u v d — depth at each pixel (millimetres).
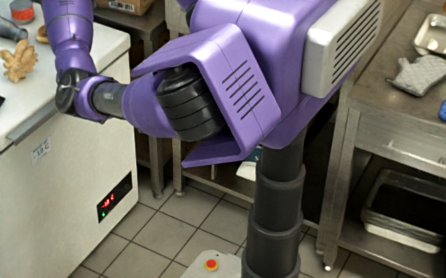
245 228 2930
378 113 2195
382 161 2990
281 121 1394
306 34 1349
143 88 1347
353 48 1472
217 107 1265
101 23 2586
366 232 2670
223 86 1200
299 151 1720
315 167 3003
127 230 2906
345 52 1434
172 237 2882
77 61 1755
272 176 1758
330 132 3190
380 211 2669
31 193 2264
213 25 1335
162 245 2847
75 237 2606
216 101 1200
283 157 1711
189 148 3319
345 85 2291
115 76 2487
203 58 1177
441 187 2692
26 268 2381
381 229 2626
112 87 1540
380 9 1547
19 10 2467
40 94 2184
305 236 2902
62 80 1708
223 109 1201
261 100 1269
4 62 2184
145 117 1341
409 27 2550
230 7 1329
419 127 2148
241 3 1329
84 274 2724
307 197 2860
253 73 1263
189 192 3089
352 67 1687
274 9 1308
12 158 2117
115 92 1511
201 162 1309
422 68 2295
